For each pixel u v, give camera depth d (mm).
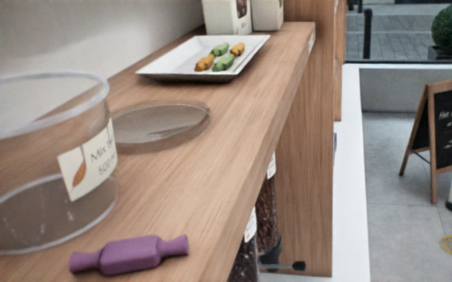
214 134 344
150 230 230
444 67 4070
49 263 208
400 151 3524
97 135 222
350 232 1324
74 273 198
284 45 631
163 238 224
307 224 1069
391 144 3649
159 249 202
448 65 4129
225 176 281
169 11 672
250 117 375
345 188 1559
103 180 233
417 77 4123
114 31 516
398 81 4167
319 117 922
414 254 2374
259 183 325
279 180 1016
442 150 2751
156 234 227
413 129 2863
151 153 316
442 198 2873
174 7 690
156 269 202
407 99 4243
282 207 1053
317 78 880
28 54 379
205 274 203
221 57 561
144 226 234
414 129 2864
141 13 582
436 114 2675
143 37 589
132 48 560
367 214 2732
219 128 355
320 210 1042
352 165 1716
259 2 708
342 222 1372
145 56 596
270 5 710
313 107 913
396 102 4273
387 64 4227
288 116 931
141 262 197
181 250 204
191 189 268
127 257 196
